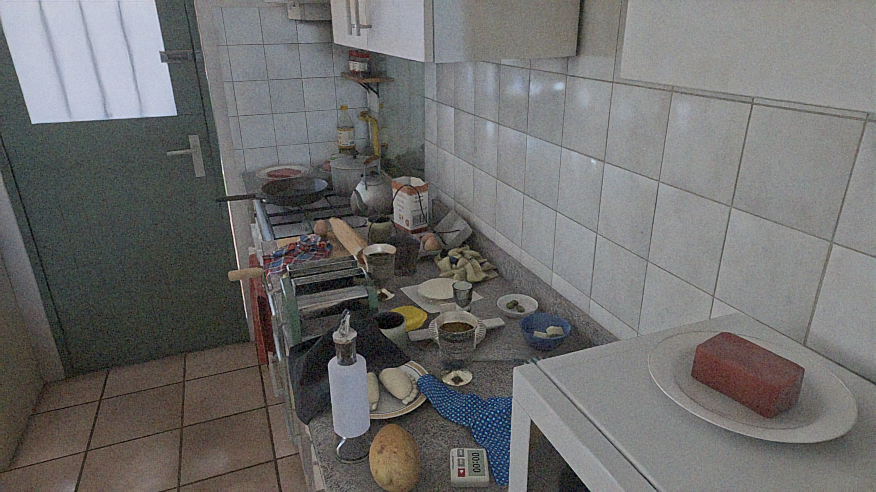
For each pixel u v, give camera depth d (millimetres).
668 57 492
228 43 2439
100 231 2522
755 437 536
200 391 2574
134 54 2353
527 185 1394
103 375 2705
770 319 808
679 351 676
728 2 431
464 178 1756
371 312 1272
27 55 2232
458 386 1111
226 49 2444
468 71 1614
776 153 762
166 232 2623
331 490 878
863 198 670
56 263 2505
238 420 2386
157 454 2215
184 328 2812
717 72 448
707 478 516
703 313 922
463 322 1130
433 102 1908
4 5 2157
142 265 2634
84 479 2109
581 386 641
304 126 2674
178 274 2709
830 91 371
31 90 2274
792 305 774
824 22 368
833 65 367
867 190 664
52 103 2312
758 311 825
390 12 1153
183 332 2818
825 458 539
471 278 1523
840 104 366
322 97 2657
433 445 964
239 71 2492
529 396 651
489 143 1556
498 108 1478
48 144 2341
